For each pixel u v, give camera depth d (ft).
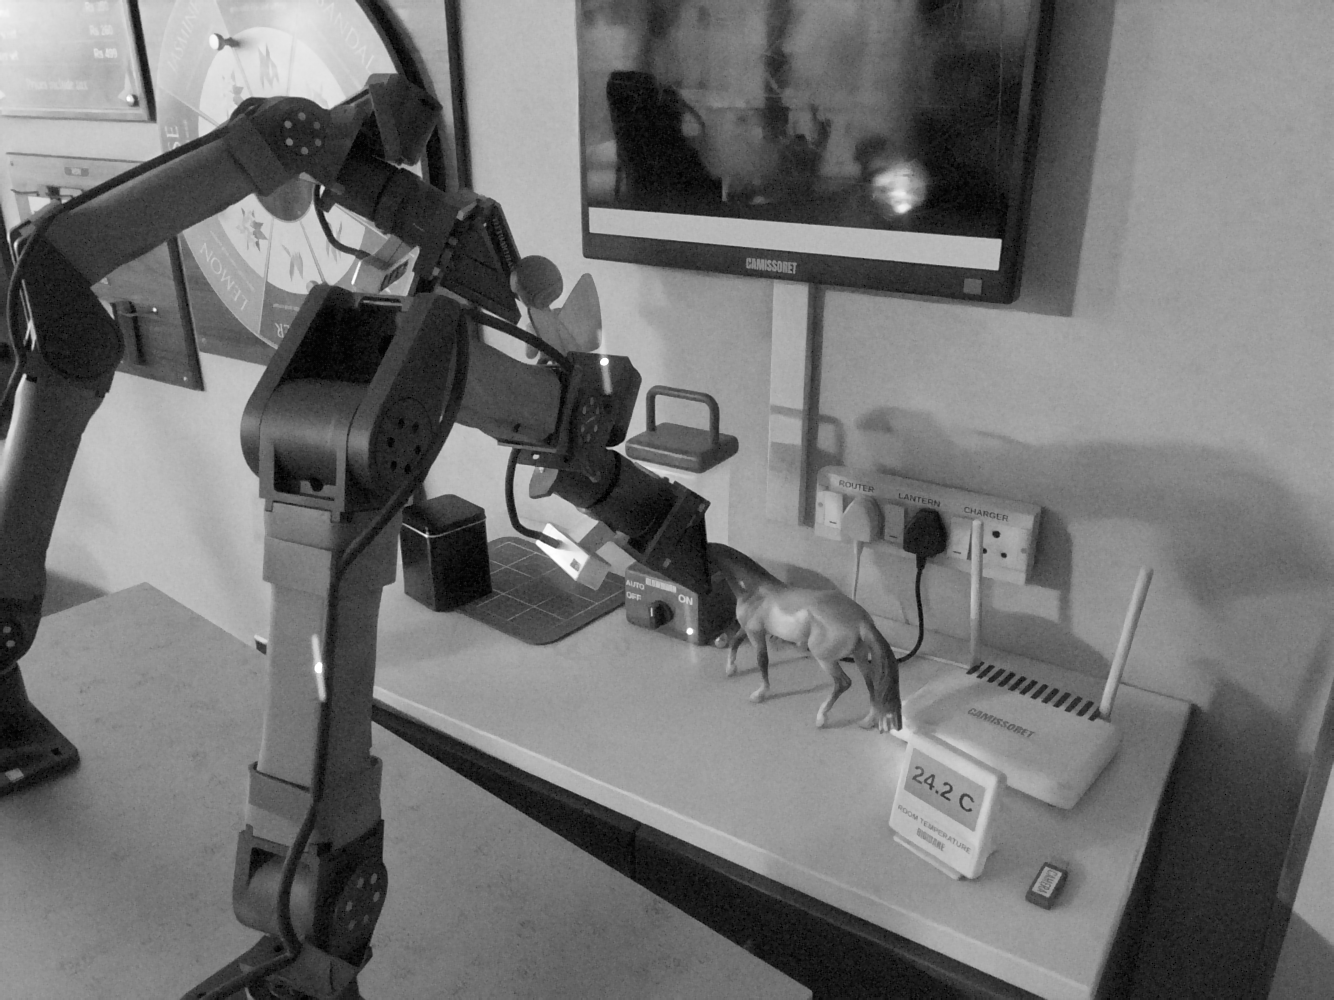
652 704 3.273
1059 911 2.462
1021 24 2.745
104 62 5.176
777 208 3.291
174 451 6.081
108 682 3.398
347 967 1.925
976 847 2.520
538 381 2.453
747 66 3.197
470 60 4.021
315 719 1.900
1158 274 2.942
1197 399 2.989
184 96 4.803
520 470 4.575
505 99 3.989
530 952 2.350
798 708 3.247
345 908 1.939
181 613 3.827
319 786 1.862
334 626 1.832
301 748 1.915
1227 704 3.215
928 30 2.877
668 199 3.497
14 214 6.224
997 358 3.267
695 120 3.351
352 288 4.589
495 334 4.401
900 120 2.996
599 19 3.426
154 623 3.759
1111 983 2.720
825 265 3.265
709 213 3.429
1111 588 3.299
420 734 3.301
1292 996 2.811
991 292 3.010
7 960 2.338
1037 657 3.512
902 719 3.034
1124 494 3.185
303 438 1.843
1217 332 2.907
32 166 5.854
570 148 3.896
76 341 2.785
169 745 3.079
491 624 3.729
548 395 2.495
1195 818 3.387
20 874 2.588
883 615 3.792
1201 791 3.347
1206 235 2.847
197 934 2.405
